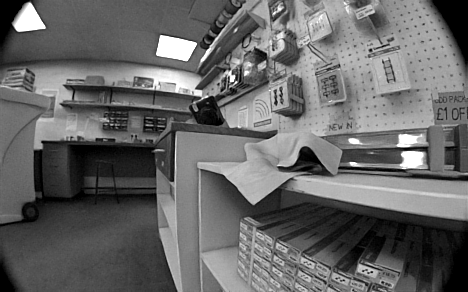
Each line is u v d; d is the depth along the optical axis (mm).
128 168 2542
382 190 97
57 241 772
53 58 1674
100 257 799
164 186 1259
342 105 415
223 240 528
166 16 1544
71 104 1881
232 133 572
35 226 808
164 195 1218
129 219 1529
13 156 732
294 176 186
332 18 414
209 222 503
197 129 510
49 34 1132
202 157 521
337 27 386
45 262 517
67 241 828
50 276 444
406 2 166
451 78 131
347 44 370
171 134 492
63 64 1830
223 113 1175
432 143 102
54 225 964
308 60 512
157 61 2613
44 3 645
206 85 1270
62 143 1531
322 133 482
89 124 2203
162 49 2259
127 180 2555
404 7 178
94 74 2179
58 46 1454
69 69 1911
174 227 672
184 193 493
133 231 1283
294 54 526
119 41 1853
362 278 134
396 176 154
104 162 1886
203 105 586
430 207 60
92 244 914
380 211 314
